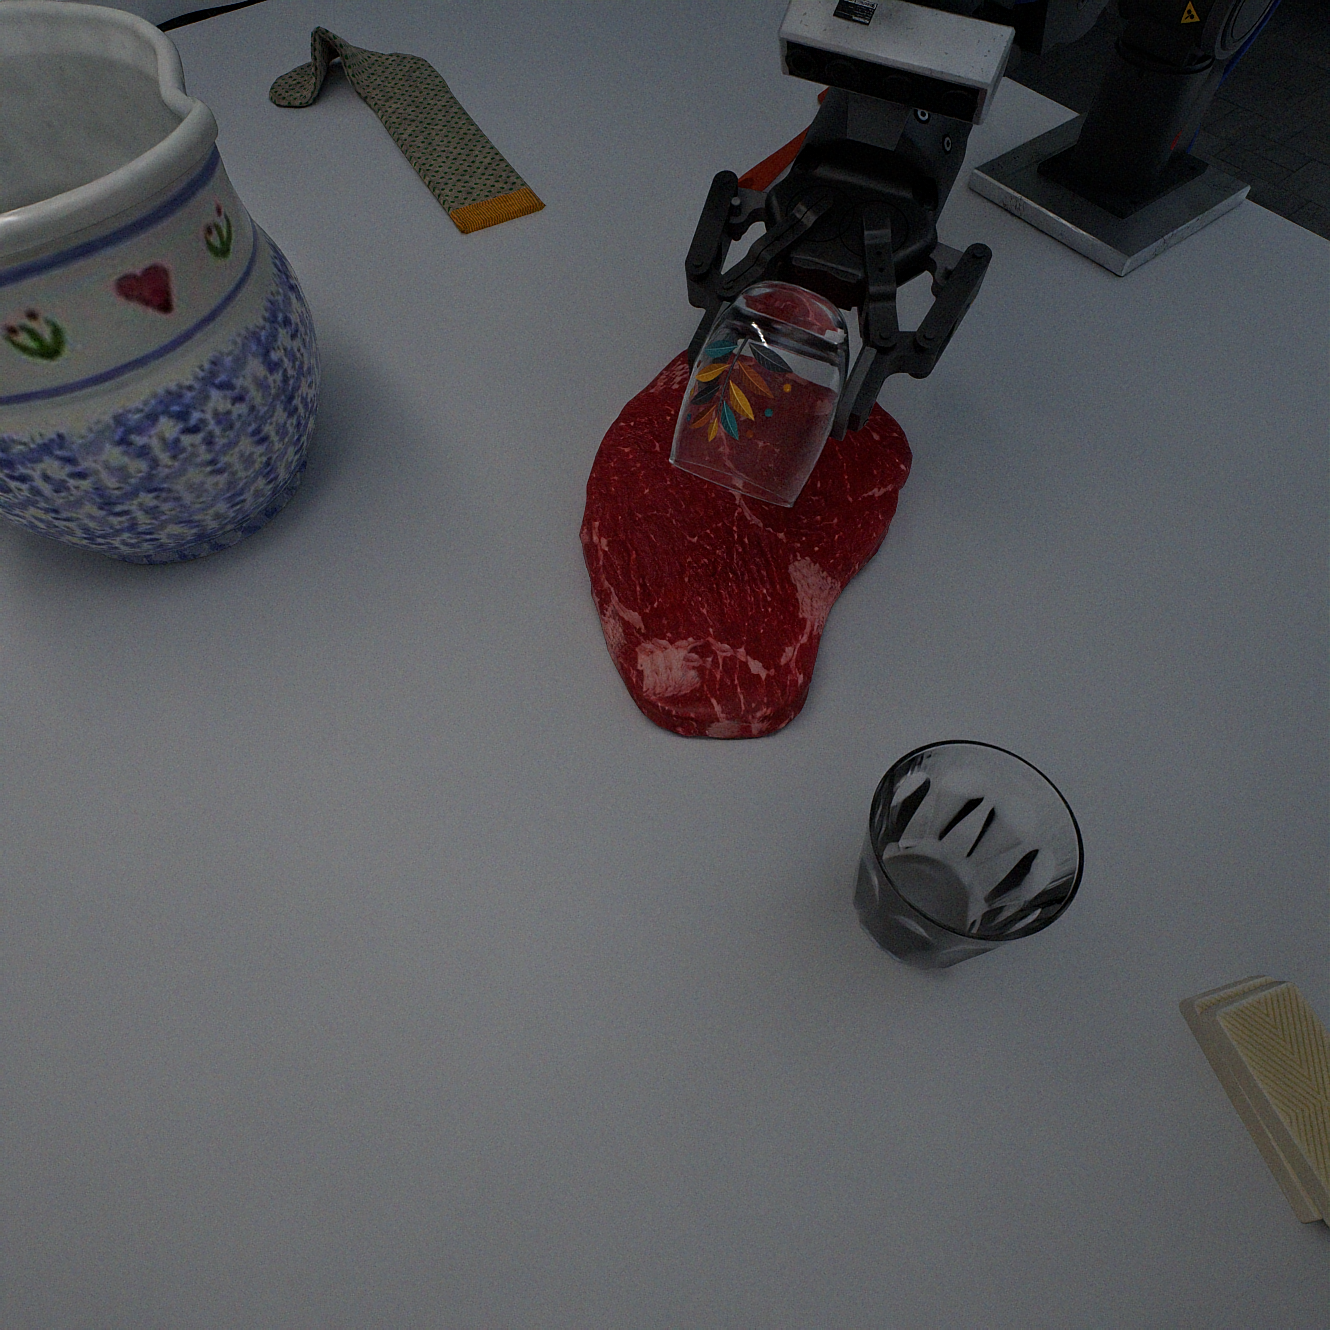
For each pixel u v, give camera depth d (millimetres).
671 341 574
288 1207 323
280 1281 312
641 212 650
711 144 698
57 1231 320
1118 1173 326
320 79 725
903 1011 357
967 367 558
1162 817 399
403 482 512
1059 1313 305
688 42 787
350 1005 360
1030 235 631
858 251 396
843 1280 310
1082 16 432
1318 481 505
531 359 566
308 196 666
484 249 629
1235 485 504
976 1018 355
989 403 541
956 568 475
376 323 587
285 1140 335
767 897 382
